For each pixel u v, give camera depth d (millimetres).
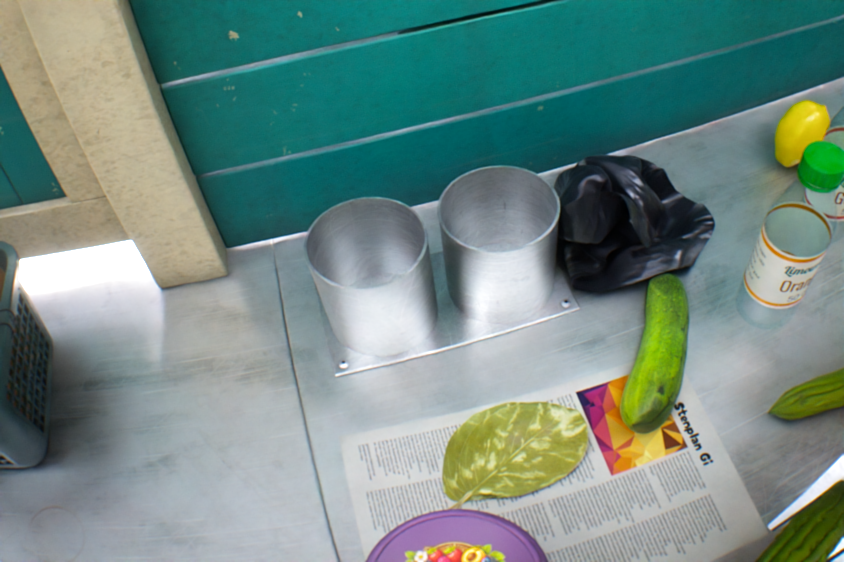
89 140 535
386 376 560
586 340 572
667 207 692
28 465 455
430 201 728
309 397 544
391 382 554
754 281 532
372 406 534
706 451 458
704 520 405
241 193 655
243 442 504
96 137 536
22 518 412
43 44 478
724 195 697
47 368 543
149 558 401
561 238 612
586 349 564
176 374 564
